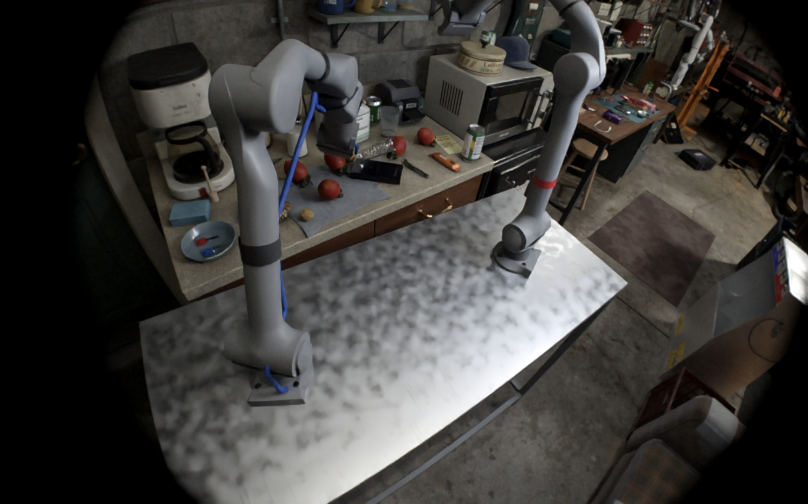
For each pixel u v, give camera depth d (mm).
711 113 5202
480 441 1283
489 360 610
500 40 1381
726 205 3099
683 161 3694
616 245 2334
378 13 1054
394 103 1206
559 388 1498
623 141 2792
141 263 1142
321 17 943
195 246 704
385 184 986
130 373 1189
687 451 929
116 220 991
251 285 392
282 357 431
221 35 876
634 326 1825
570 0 478
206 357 523
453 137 1272
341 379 542
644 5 2622
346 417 499
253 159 336
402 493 1105
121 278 1110
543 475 1209
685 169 3537
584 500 1146
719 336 1287
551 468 1232
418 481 1143
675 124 4094
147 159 902
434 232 841
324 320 617
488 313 687
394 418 510
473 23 710
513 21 1597
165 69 629
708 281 2204
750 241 2690
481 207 947
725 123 5088
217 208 806
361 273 712
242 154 327
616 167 2927
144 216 993
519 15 1571
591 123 1990
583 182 2112
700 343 1386
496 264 792
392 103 1222
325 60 437
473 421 1340
